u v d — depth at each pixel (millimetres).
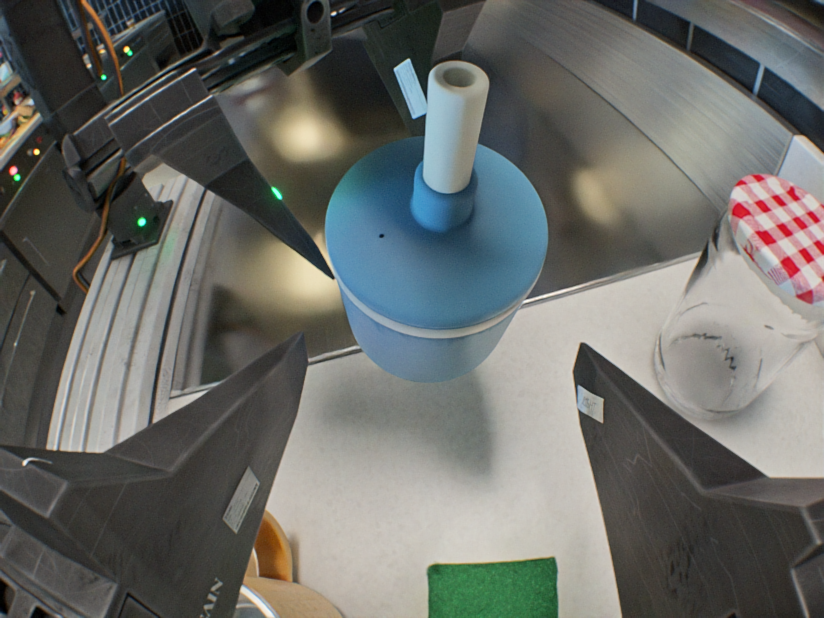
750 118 267
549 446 254
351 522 241
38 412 1352
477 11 126
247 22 106
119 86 255
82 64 227
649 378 270
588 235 355
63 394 275
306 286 361
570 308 313
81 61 225
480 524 231
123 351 294
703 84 309
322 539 235
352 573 221
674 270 321
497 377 289
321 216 415
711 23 266
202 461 63
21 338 1294
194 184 426
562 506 230
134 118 86
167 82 89
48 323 1513
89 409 267
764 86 250
